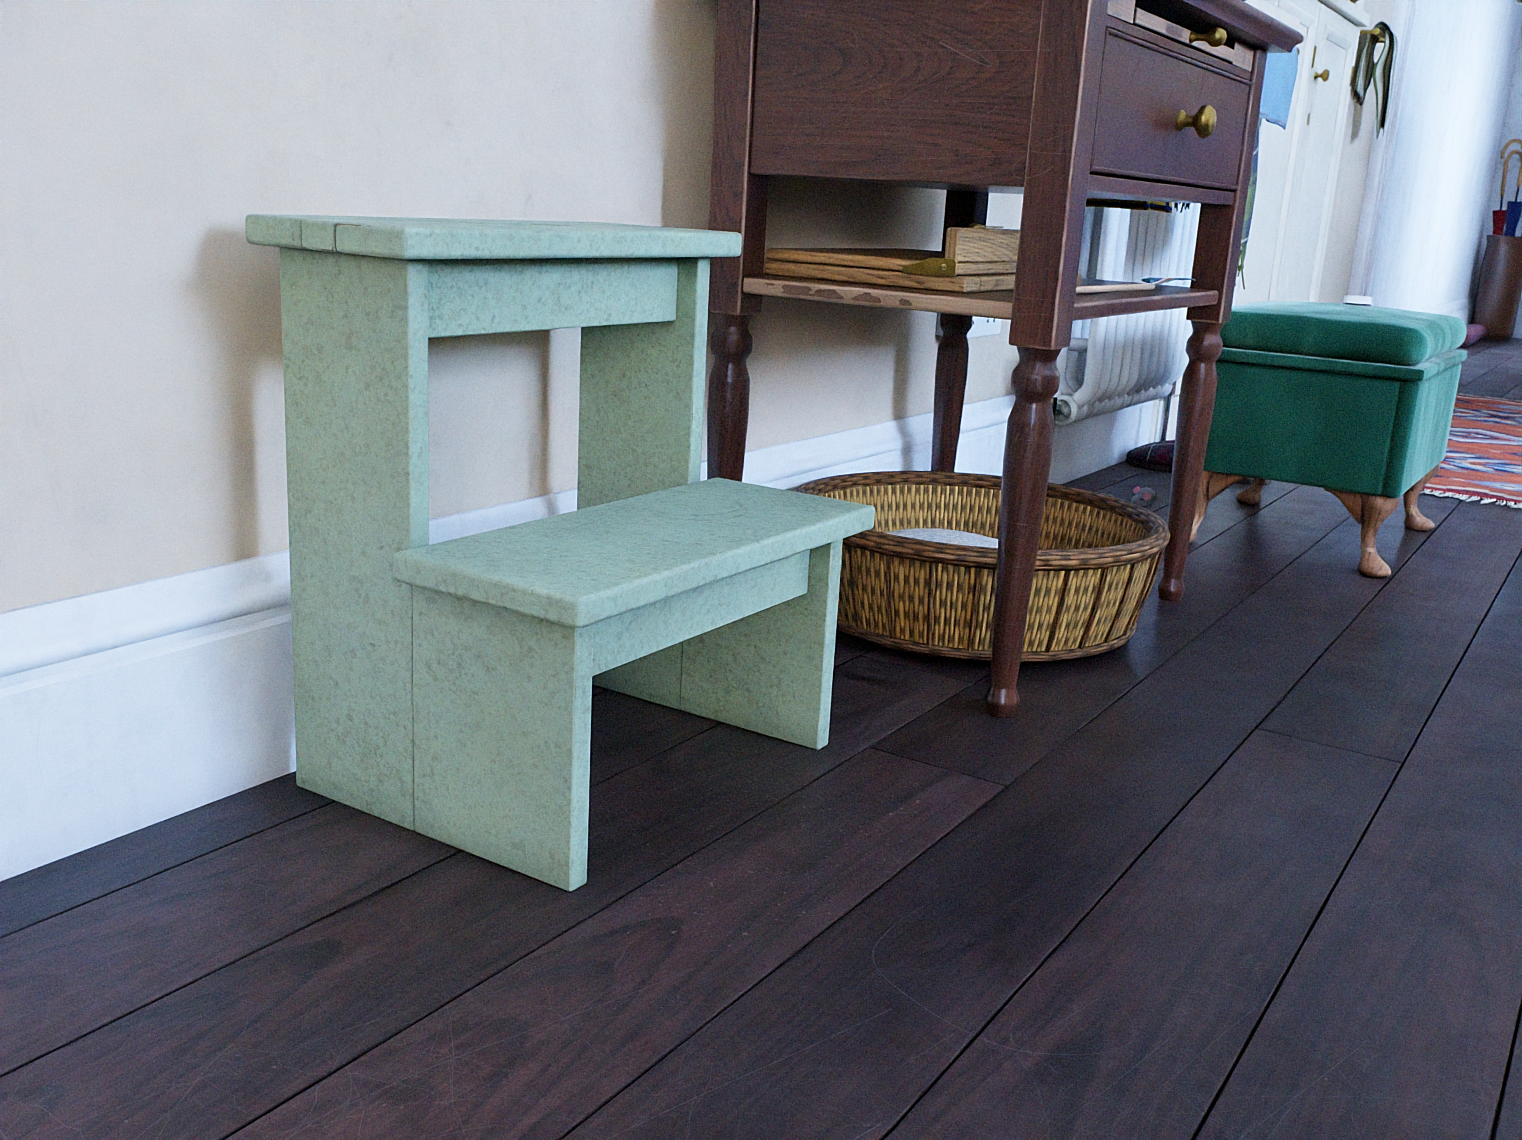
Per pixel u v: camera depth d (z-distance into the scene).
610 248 1.040
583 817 0.927
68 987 0.793
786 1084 0.744
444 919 0.889
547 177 1.242
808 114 1.283
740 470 1.417
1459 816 1.137
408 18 1.080
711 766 1.150
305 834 0.992
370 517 0.966
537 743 0.921
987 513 1.757
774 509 1.126
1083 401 2.185
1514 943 0.937
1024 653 1.423
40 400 0.890
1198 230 1.616
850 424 1.796
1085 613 1.425
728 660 1.228
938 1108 0.731
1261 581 1.848
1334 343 1.870
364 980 0.817
